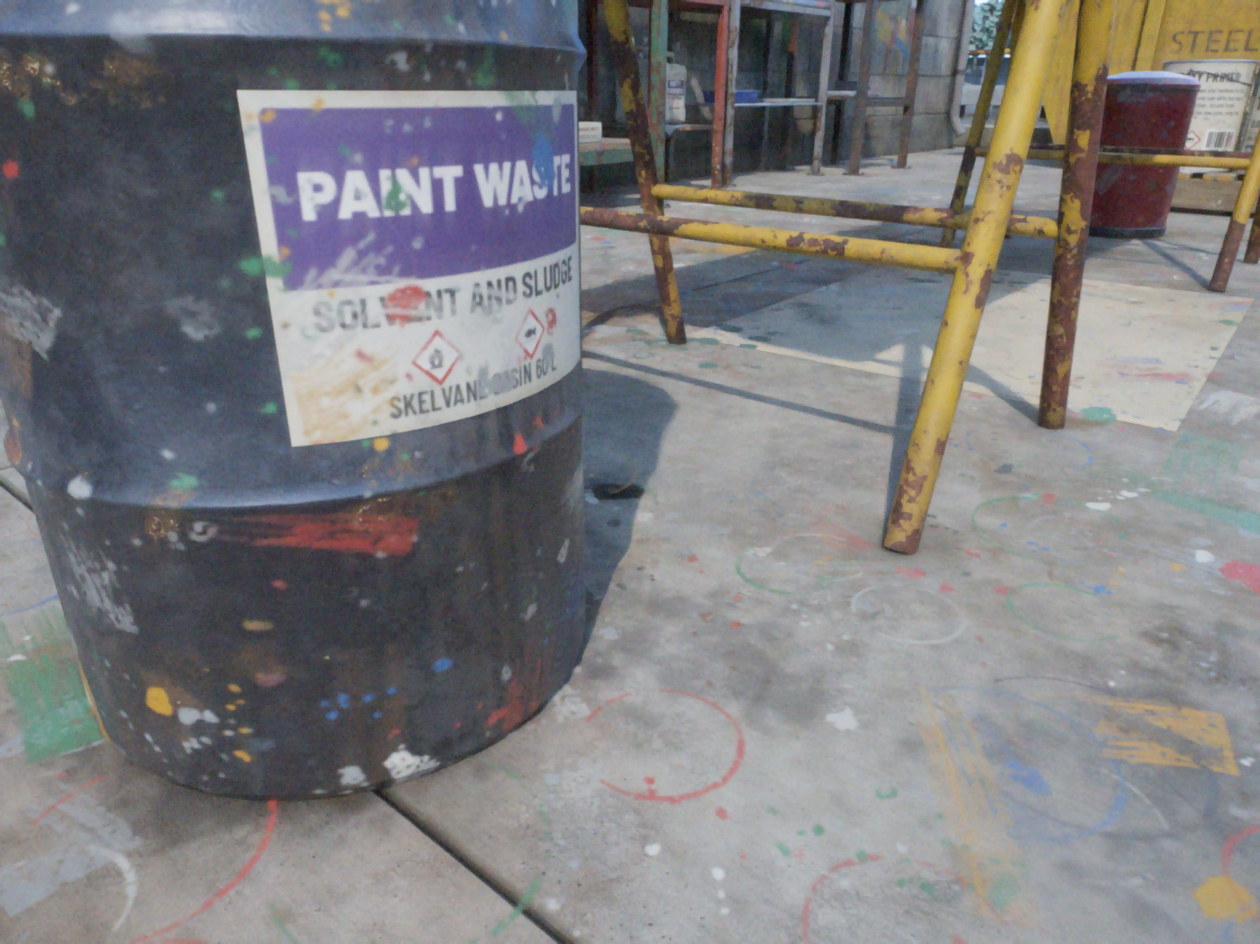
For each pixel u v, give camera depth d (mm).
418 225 421
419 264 428
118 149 375
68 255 398
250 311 406
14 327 432
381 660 497
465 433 477
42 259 404
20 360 440
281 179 388
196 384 417
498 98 433
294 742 503
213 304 403
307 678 488
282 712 494
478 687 541
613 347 1447
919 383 1288
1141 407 1191
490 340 471
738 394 1238
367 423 443
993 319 1643
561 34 471
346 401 434
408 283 428
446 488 478
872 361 1387
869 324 1604
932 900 467
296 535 453
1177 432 1108
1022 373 1332
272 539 452
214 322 406
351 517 458
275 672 483
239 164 381
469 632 522
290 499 441
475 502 496
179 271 396
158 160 377
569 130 502
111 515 455
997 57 2153
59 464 457
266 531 450
